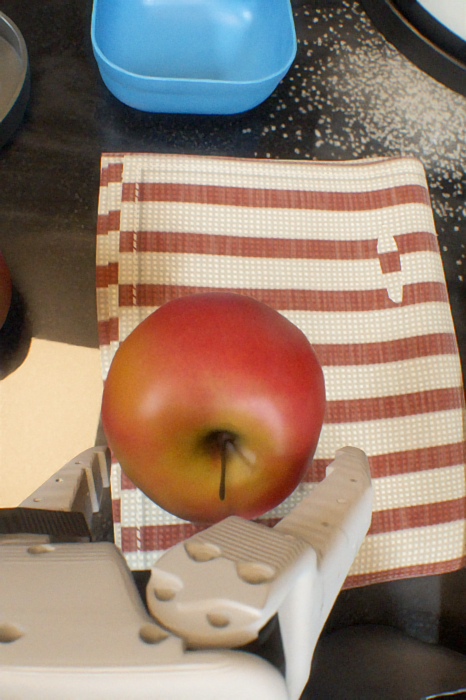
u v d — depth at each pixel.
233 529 0.099
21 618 0.076
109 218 0.261
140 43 0.288
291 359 0.139
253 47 0.294
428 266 0.271
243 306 0.146
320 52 0.313
